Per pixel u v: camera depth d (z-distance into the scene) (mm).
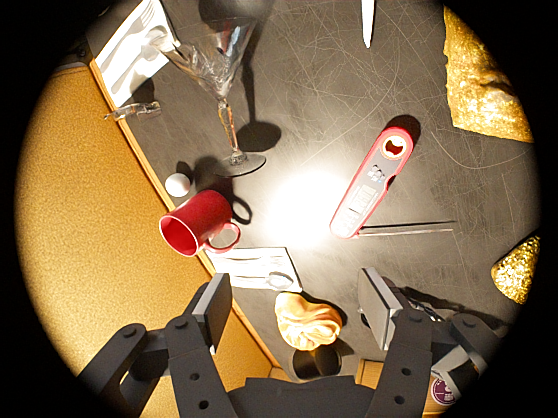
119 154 861
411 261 320
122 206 838
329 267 390
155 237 929
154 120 391
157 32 293
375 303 99
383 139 242
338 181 308
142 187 924
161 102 365
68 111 711
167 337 76
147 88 362
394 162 249
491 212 244
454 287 310
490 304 296
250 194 383
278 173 341
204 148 375
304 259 405
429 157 248
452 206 261
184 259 1026
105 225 772
